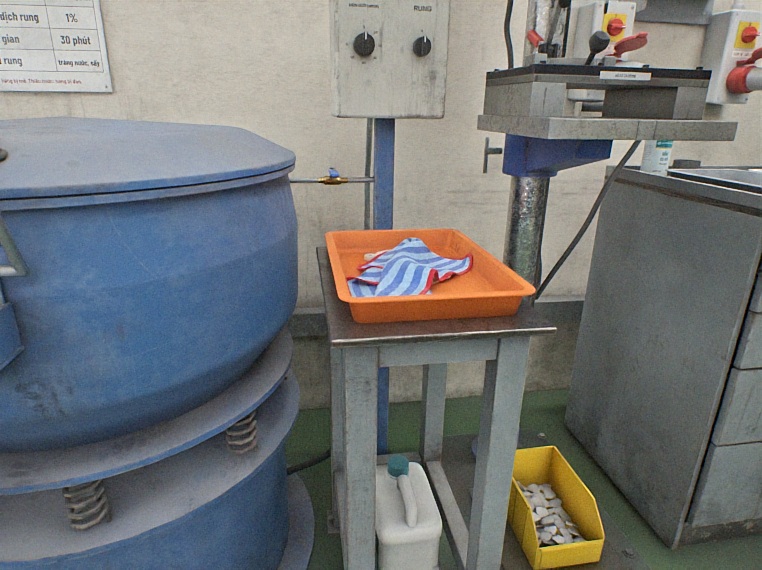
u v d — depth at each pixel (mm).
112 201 574
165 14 1236
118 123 792
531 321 673
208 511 845
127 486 818
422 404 1160
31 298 564
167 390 694
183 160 652
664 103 847
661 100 854
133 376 650
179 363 687
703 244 1014
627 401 1277
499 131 904
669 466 1135
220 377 784
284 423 990
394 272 789
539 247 1201
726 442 1021
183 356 688
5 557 684
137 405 683
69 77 1244
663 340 1139
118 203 593
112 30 1229
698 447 1047
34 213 551
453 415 1667
